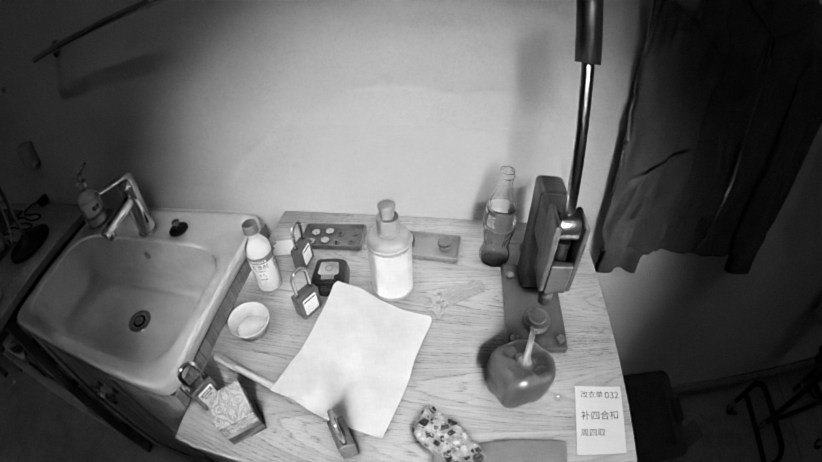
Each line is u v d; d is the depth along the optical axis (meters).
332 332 0.520
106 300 0.743
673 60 0.427
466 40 0.525
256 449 0.385
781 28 0.316
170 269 0.754
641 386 1.001
